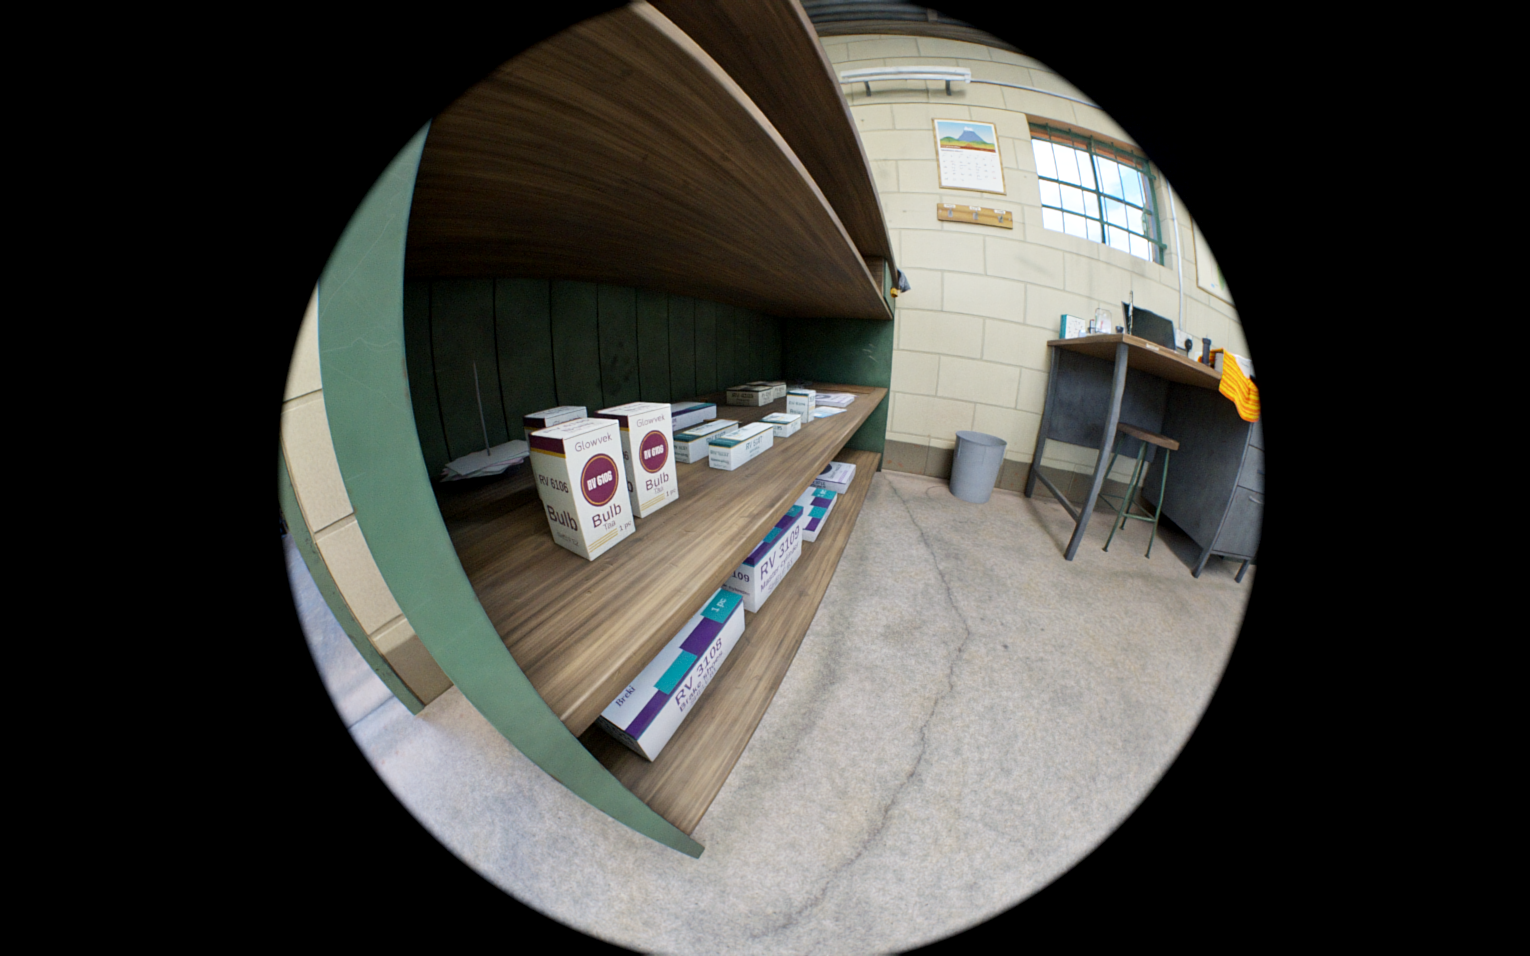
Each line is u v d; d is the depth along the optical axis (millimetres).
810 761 382
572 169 166
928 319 1277
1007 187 863
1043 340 1069
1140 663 371
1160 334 651
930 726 416
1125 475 1032
